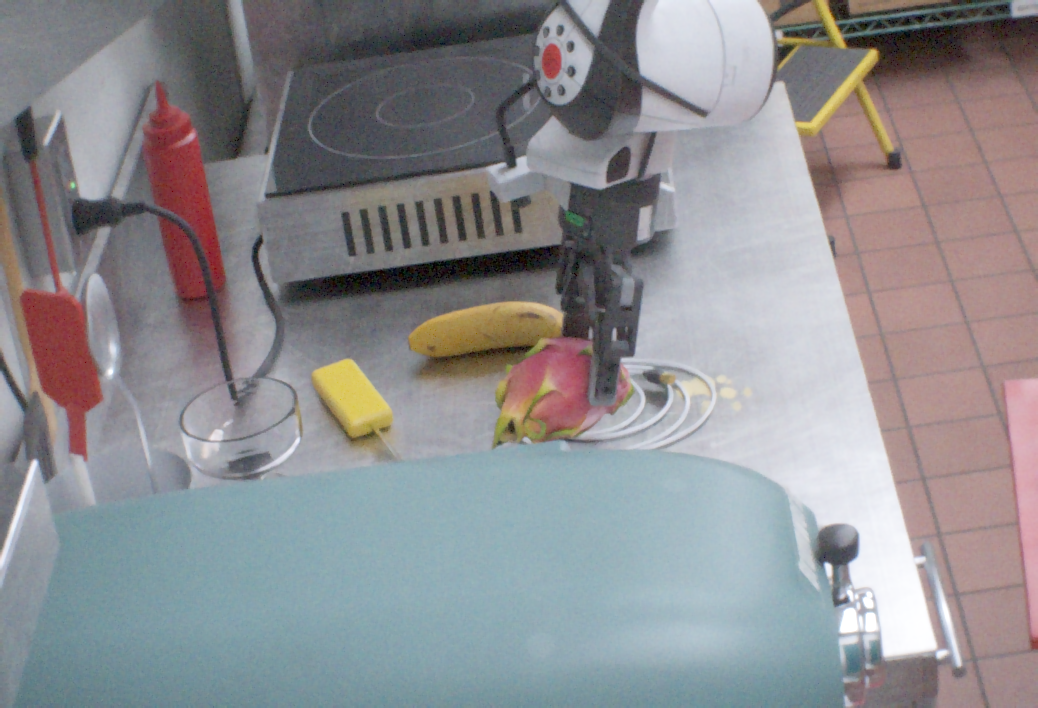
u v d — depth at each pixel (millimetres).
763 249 2099
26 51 1444
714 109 1556
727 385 1893
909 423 3545
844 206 4246
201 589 1133
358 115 2258
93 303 1535
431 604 1098
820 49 4280
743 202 2192
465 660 1077
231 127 2927
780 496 1193
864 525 1683
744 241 2119
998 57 4763
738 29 1547
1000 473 3381
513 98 1642
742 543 1139
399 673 1077
